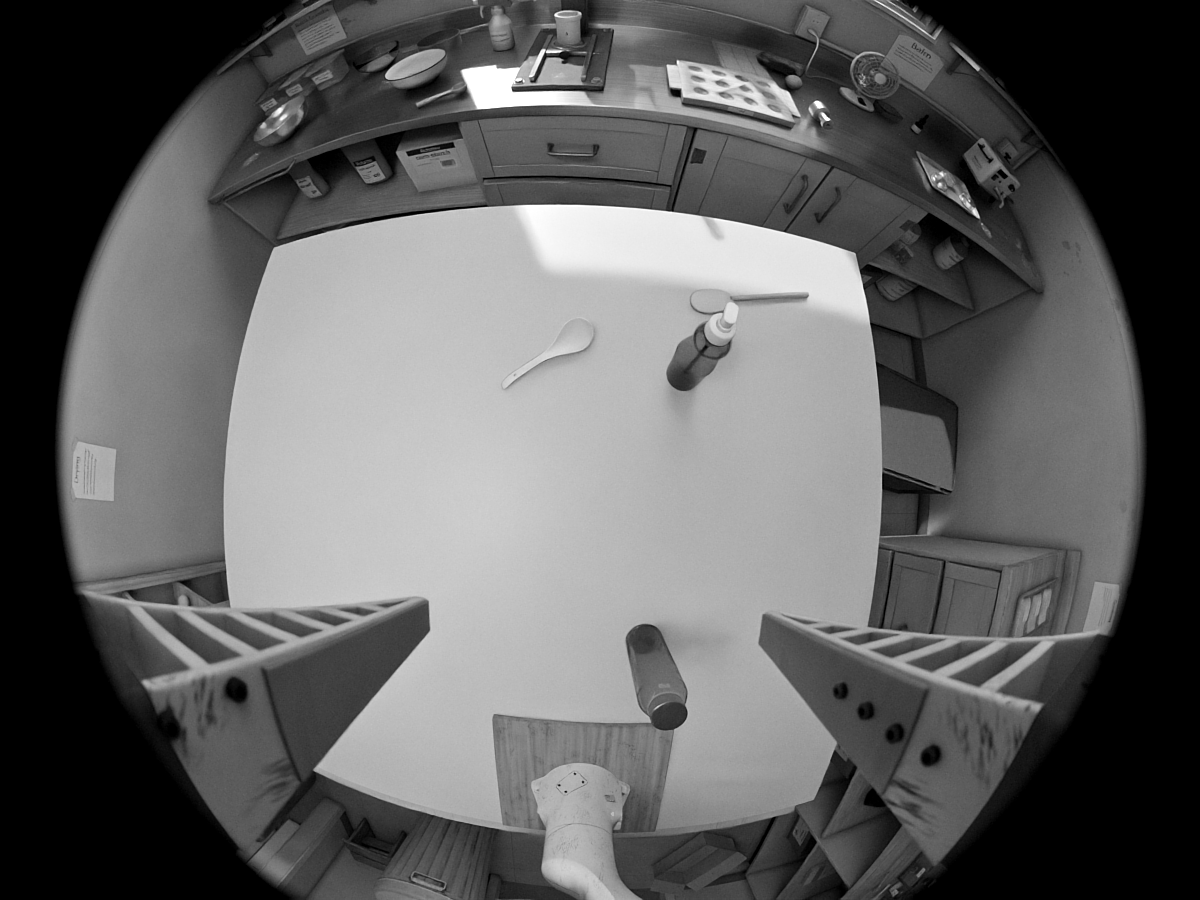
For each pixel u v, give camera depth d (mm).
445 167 850
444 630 548
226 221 663
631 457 580
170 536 617
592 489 574
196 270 610
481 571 559
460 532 564
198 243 576
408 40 561
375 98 557
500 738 518
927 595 788
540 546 565
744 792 527
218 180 539
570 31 494
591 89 558
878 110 592
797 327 607
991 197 575
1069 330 492
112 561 340
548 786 478
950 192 579
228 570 537
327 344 584
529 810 502
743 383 594
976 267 911
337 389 578
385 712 528
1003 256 580
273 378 576
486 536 564
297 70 474
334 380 579
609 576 564
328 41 435
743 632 560
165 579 547
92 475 289
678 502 576
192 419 725
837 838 752
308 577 546
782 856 1081
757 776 532
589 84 545
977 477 1016
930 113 542
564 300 599
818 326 609
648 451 581
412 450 572
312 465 565
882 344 1432
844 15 348
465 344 589
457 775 520
